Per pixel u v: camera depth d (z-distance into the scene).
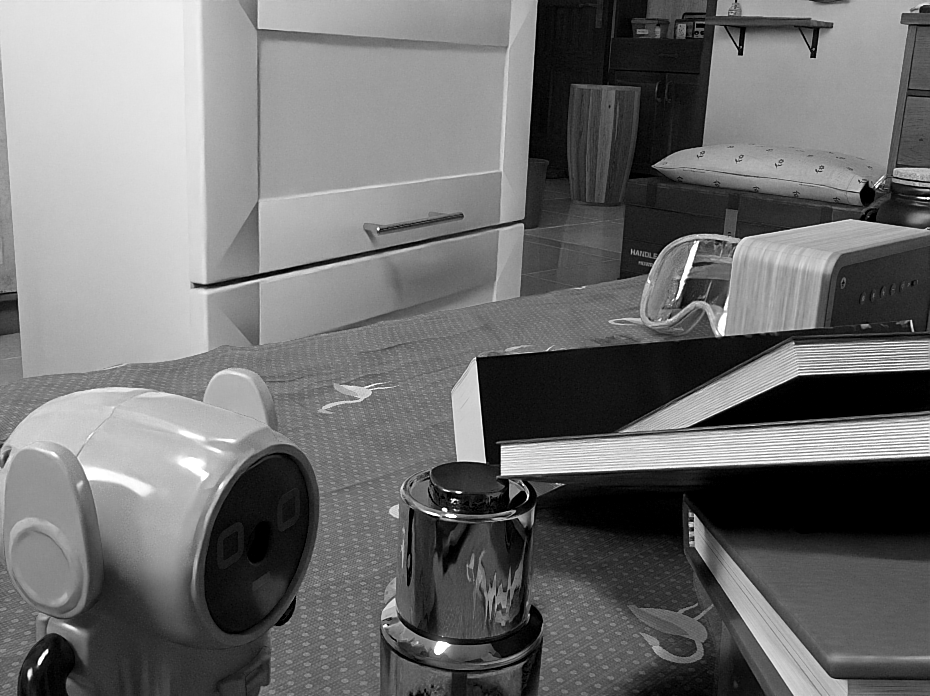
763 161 2.786
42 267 1.358
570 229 4.284
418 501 0.270
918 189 1.005
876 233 0.594
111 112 1.232
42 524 0.209
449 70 1.564
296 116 1.296
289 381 0.620
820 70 3.045
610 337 0.731
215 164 1.186
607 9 6.319
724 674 0.325
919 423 0.213
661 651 0.356
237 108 1.199
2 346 2.288
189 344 1.241
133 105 1.210
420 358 0.680
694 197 2.869
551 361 0.391
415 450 0.523
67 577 0.210
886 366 0.238
